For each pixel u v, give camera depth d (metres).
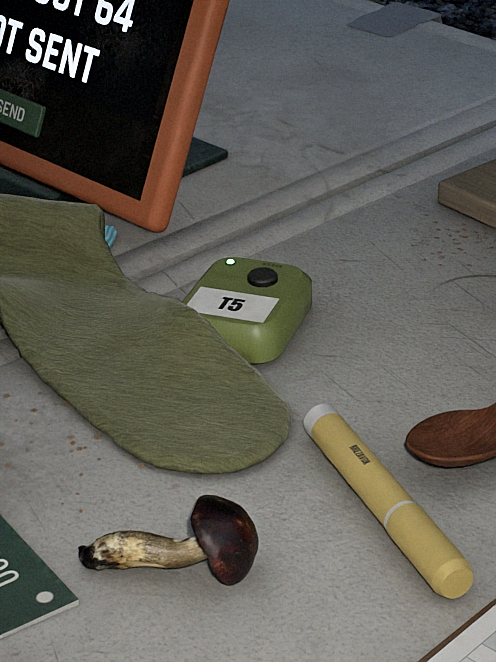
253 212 0.888
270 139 0.975
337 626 0.588
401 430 0.699
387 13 1.165
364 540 0.632
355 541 0.632
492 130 0.980
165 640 0.584
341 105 1.019
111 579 0.614
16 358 0.760
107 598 0.605
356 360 0.750
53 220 0.810
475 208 0.870
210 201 0.902
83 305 0.787
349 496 0.657
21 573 0.615
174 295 0.808
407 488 0.661
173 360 0.732
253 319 0.742
